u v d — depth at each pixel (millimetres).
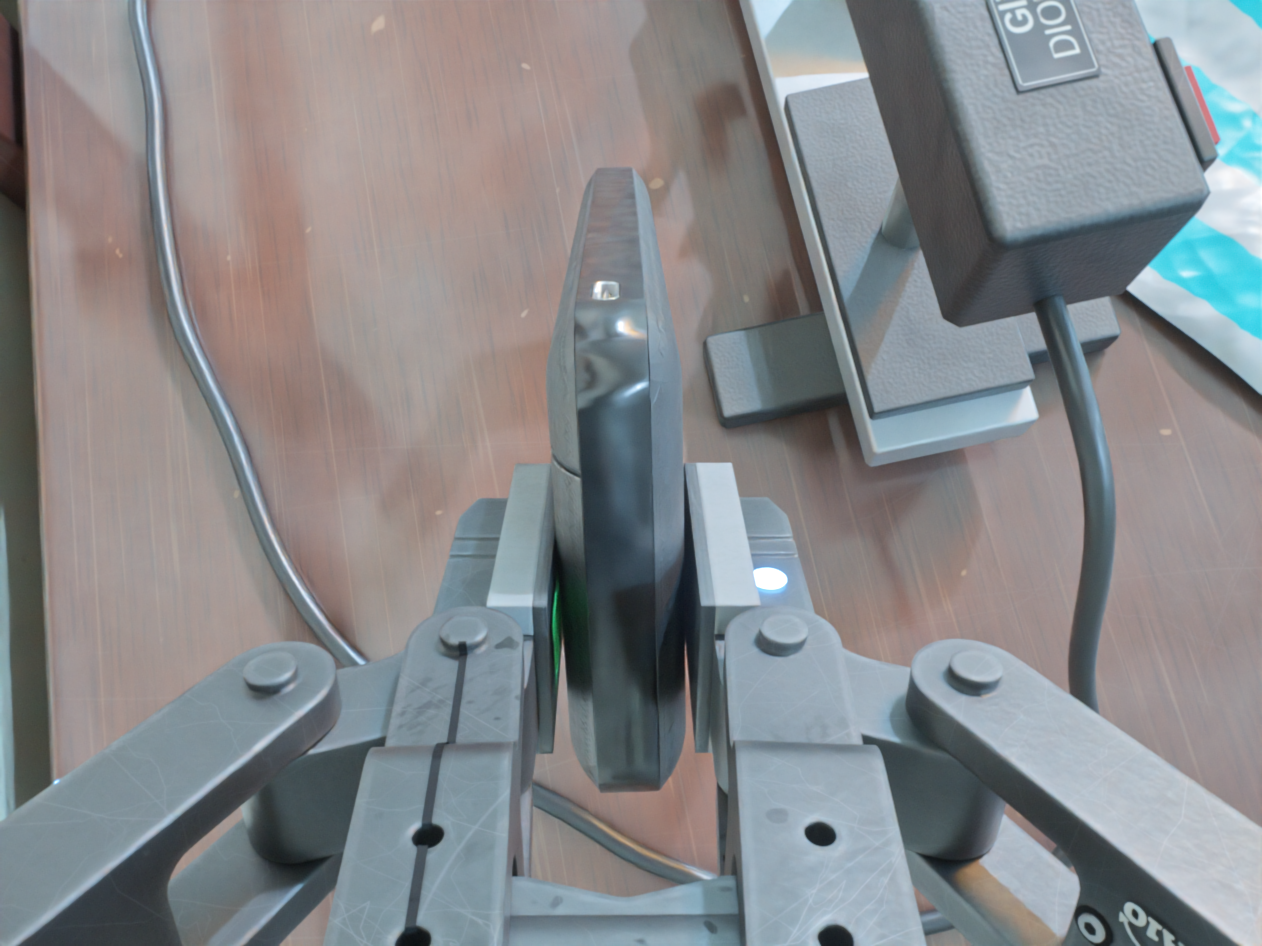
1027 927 96
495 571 117
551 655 119
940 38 194
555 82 367
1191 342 325
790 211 347
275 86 375
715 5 371
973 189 188
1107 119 187
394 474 333
